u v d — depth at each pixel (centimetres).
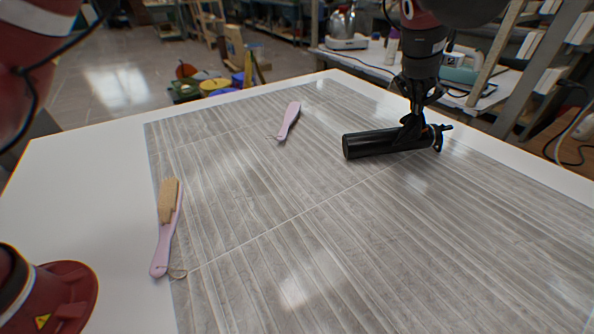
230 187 57.2
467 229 47.6
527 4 74.5
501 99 92.0
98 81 343.2
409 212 51.1
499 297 37.5
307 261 42.5
